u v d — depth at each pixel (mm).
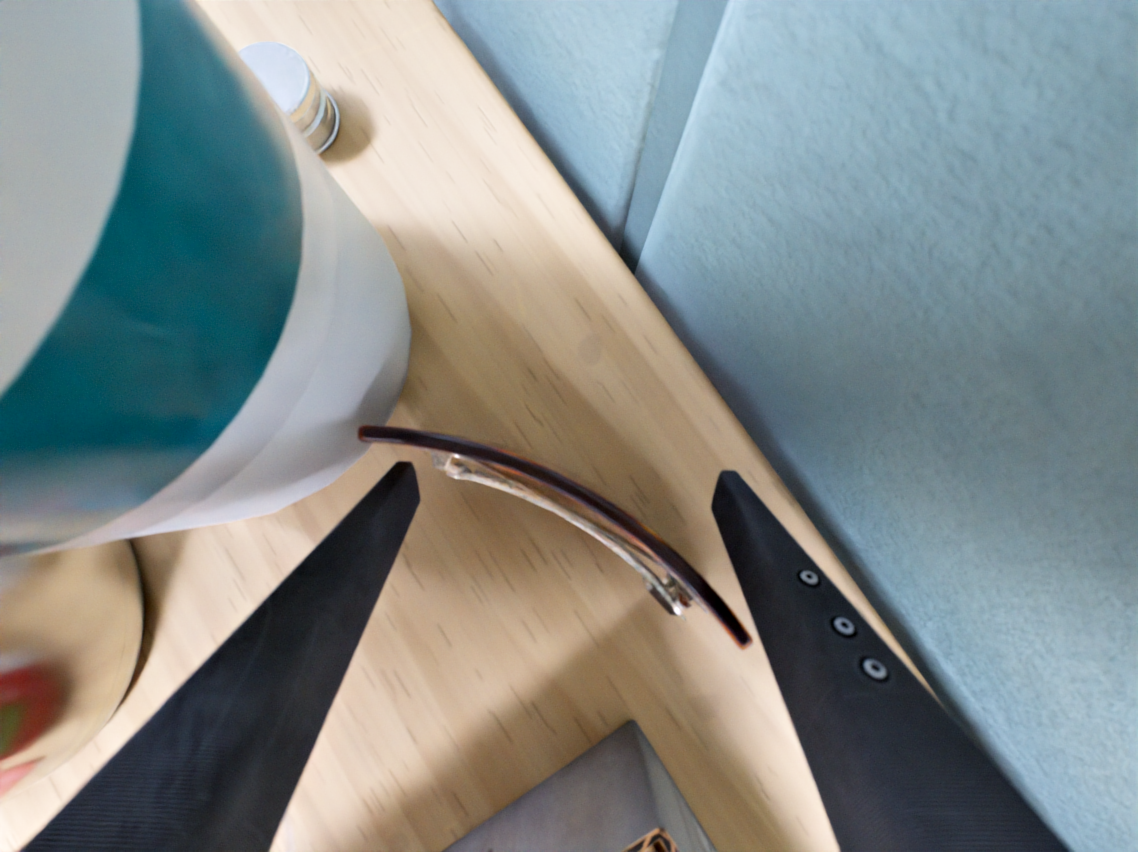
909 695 54
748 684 113
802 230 81
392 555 87
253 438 65
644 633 114
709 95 81
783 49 64
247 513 89
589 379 121
